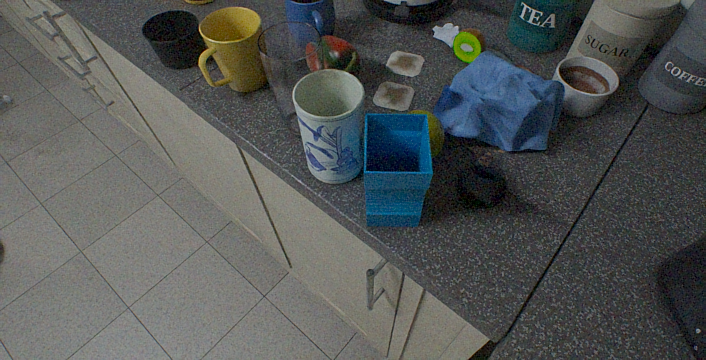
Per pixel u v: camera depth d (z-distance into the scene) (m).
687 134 0.575
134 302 1.343
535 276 0.450
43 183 1.624
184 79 0.640
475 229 0.484
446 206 0.503
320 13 0.626
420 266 0.456
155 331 1.289
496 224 0.488
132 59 0.696
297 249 0.964
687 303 0.398
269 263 1.426
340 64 0.583
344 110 0.507
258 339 1.275
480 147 0.559
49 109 1.868
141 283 1.381
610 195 0.514
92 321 1.306
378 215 0.462
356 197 0.510
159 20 0.651
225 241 1.476
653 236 0.480
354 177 0.526
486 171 0.521
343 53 0.569
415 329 0.733
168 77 0.642
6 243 1.468
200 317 1.315
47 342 1.268
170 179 1.638
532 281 0.446
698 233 0.482
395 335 0.846
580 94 0.557
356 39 0.702
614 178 0.529
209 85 0.632
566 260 0.461
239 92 0.623
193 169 1.220
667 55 0.566
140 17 0.739
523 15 0.646
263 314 1.321
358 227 0.488
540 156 0.550
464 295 0.437
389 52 0.682
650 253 0.467
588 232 0.482
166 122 1.019
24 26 1.645
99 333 1.284
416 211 0.458
